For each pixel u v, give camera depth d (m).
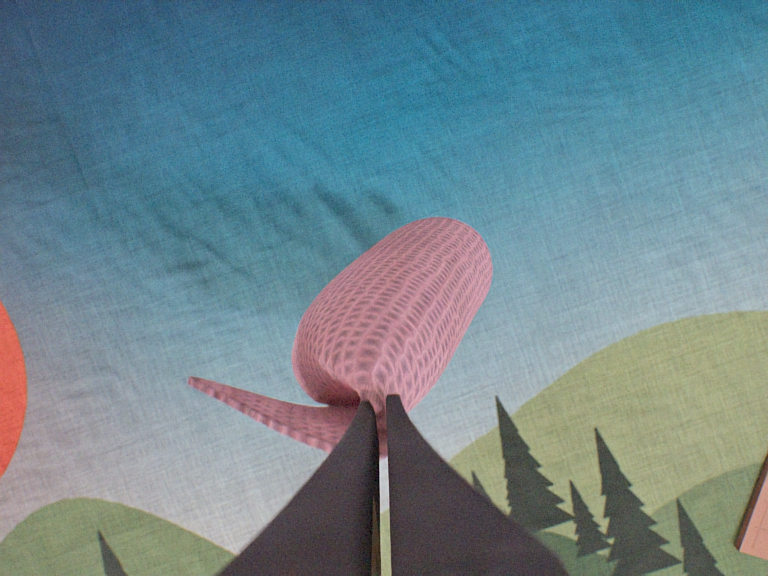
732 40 0.466
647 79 0.471
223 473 0.510
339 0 0.477
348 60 0.480
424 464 0.087
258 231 0.494
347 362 0.148
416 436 0.102
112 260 0.501
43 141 0.497
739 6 0.464
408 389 0.162
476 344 0.492
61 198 0.500
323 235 0.492
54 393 0.512
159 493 0.514
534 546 0.060
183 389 0.507
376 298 0.201
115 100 0.492
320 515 0.074
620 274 0.483
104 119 0.493
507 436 0.496
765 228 0.475
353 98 0.482
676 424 0.489
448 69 0.477
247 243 0.495
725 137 0.471
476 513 0.069
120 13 0.486
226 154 0.490
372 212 0.488
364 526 0.072
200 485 0.512
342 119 0.484
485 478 0.500
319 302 0.245
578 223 0.481
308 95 0.484
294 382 0.502
